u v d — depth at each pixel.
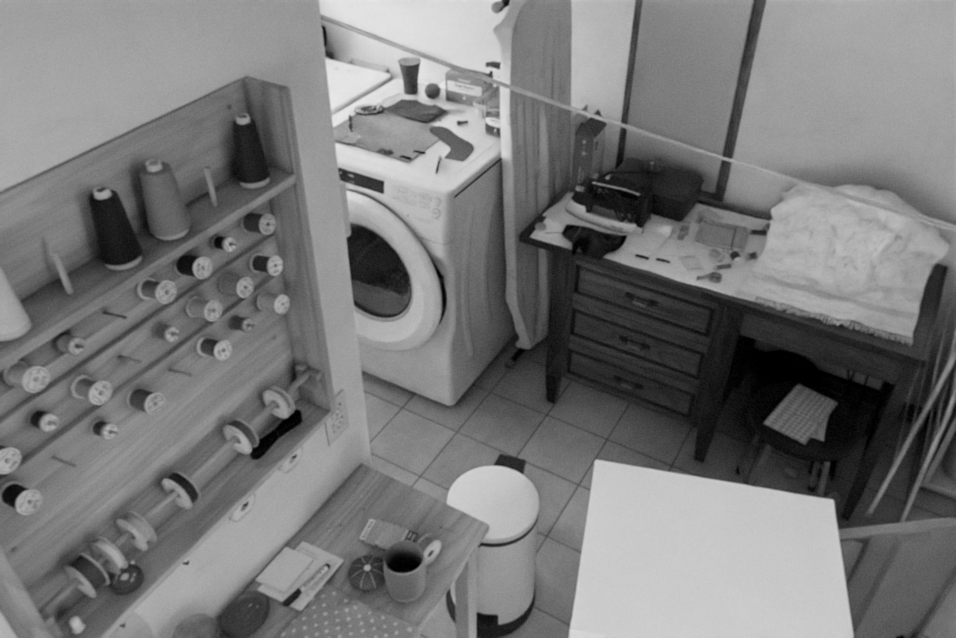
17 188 0.944
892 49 2.481
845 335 2.360
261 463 1.455
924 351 2.305
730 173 2.964
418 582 1.584
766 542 1.493
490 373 3.334
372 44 3.490
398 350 3.033
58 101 0.963
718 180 2.983
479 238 2.888
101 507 1.220
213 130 1.180
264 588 1.614
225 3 1.135
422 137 2.884
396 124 2.968
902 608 1.796
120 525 1.231
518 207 2.909
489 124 2.874
